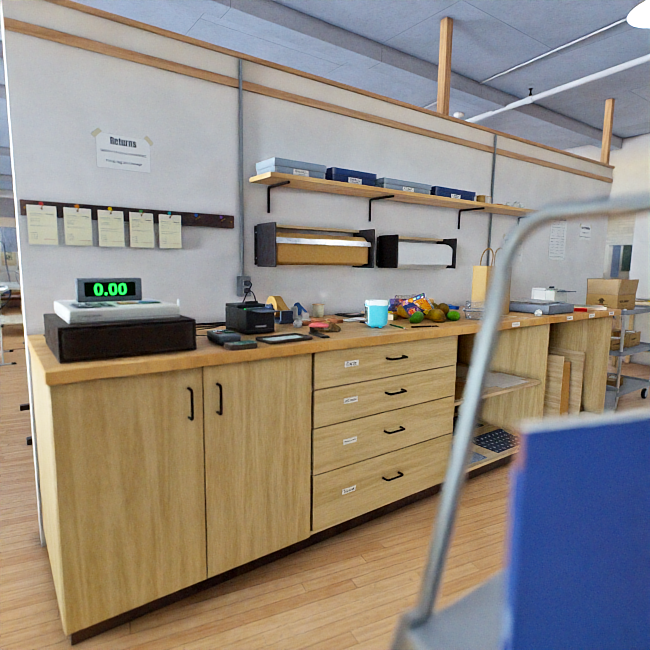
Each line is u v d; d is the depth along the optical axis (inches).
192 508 62.21
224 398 63.10
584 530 17.69
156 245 82.74
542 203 154.57
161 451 58.78
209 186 87.17
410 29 127.26
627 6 114.54
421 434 88.34
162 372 57.68
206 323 88.20
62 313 58.31
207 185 86.92
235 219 91.01
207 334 70.46
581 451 17.11
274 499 69.95
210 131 86.07
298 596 66.93
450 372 91.33
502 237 143.59
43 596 66.21
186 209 85.14
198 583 67.12
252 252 94.00
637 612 19.20
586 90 169.39
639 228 228.08
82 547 54.52
